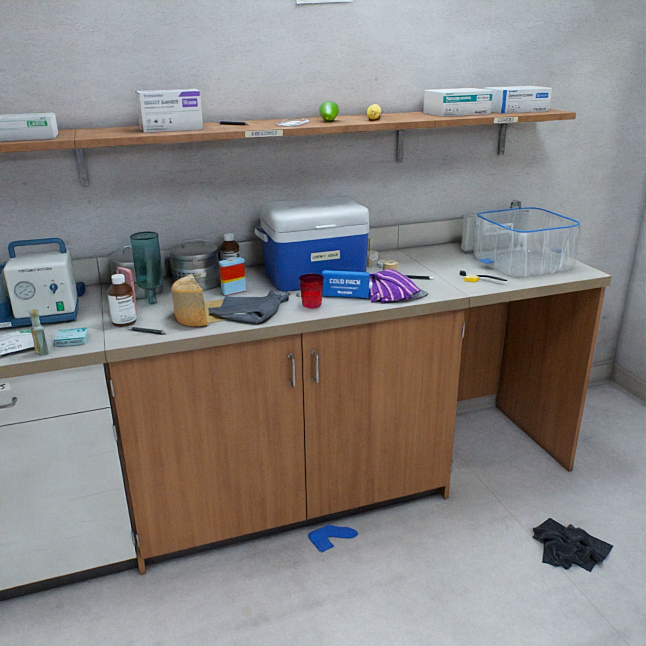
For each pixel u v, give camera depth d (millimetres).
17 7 1954
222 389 2030
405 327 2167
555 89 2663
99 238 2296
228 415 2074
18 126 1870
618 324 3308
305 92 2334
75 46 2043
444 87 2501
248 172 2379
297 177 2448
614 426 3047
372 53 2359
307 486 2295
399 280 2169
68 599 2138
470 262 2515
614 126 2829
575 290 2324
